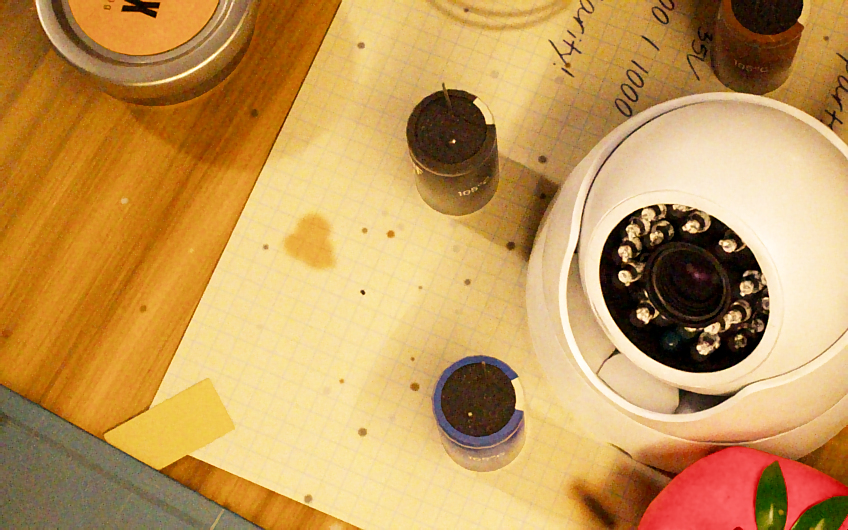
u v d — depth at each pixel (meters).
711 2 0.502
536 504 0.468
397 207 0.492
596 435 0.471
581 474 0.469
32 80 0.510
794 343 0.416
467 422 0.440
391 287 0.486
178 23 0.486
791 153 0.416
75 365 0.487
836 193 0.416
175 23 0.486
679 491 0.431
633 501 0.467
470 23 0.505
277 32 0.509
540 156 0.493
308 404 0.479
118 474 0.475
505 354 0.479
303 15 0.510
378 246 0.489
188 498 0.472
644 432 0.451
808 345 0.419
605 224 0.426
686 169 0.414
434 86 0.500
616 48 0.500
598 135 0.494
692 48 0.499
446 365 0.479
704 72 0.497
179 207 0.497
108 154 0.502
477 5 0.506
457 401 0.441
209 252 0.493
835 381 0.433
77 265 0.494
